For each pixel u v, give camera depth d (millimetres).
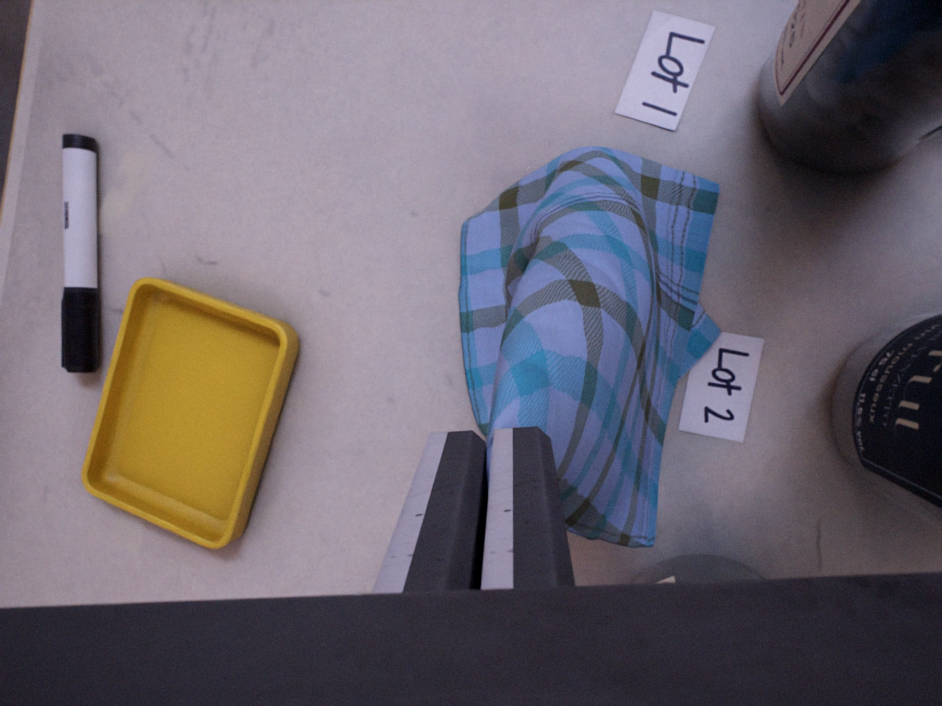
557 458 134
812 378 304
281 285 362
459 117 336
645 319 207
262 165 361
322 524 363
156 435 379
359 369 354
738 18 304
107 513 394
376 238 349
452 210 339
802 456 307
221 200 368
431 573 65
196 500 375
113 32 379
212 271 371
